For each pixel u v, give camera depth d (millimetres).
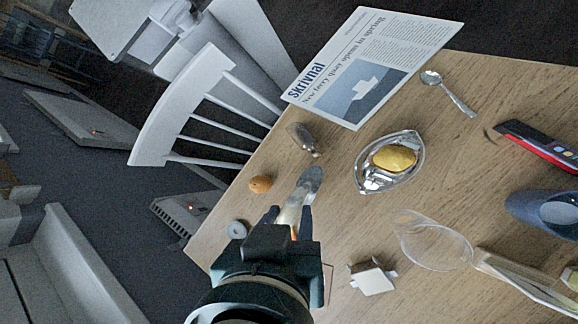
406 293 281
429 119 295
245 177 412
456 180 274
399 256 289
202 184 1180
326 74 357
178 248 602
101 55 2056
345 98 338
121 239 552
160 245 588
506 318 239
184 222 647
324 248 332
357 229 316
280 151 387
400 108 313
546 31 797
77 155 904
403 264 286
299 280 109
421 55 300
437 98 295
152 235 614
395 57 315
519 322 234
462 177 272
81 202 627
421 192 288
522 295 236
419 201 288
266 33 498
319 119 364
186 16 354
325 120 359
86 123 1177
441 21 295
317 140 360
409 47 308
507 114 261
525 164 249
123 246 532
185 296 468
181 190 991
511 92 262
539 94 252
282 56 600
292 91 381
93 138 992
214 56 368
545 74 252
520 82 260
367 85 326
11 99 1247
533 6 822
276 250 117
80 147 994
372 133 325
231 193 421
